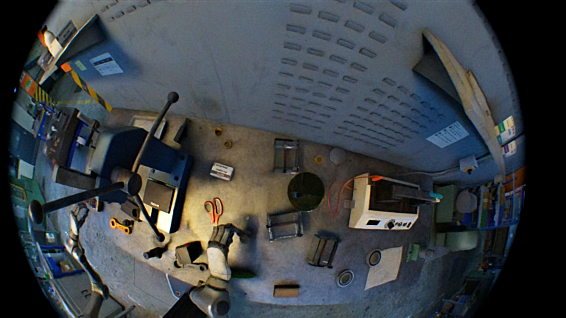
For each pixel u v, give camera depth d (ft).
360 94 1.188
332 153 2.161
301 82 1.265
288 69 1.157
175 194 1.830
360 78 1.026
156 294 3.566
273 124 2.098
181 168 1.929
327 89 1.262
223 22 0.808
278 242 1.940
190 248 1.659
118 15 0.541
